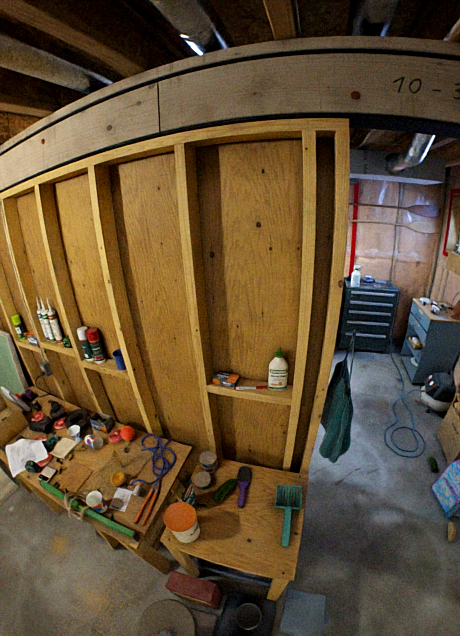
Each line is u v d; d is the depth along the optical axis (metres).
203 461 1.142
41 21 0.300
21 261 1.244
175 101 0.650
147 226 0.968
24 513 1.304
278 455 1.283
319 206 0.764
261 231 0.853
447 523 1.153
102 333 1.298
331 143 0.673
